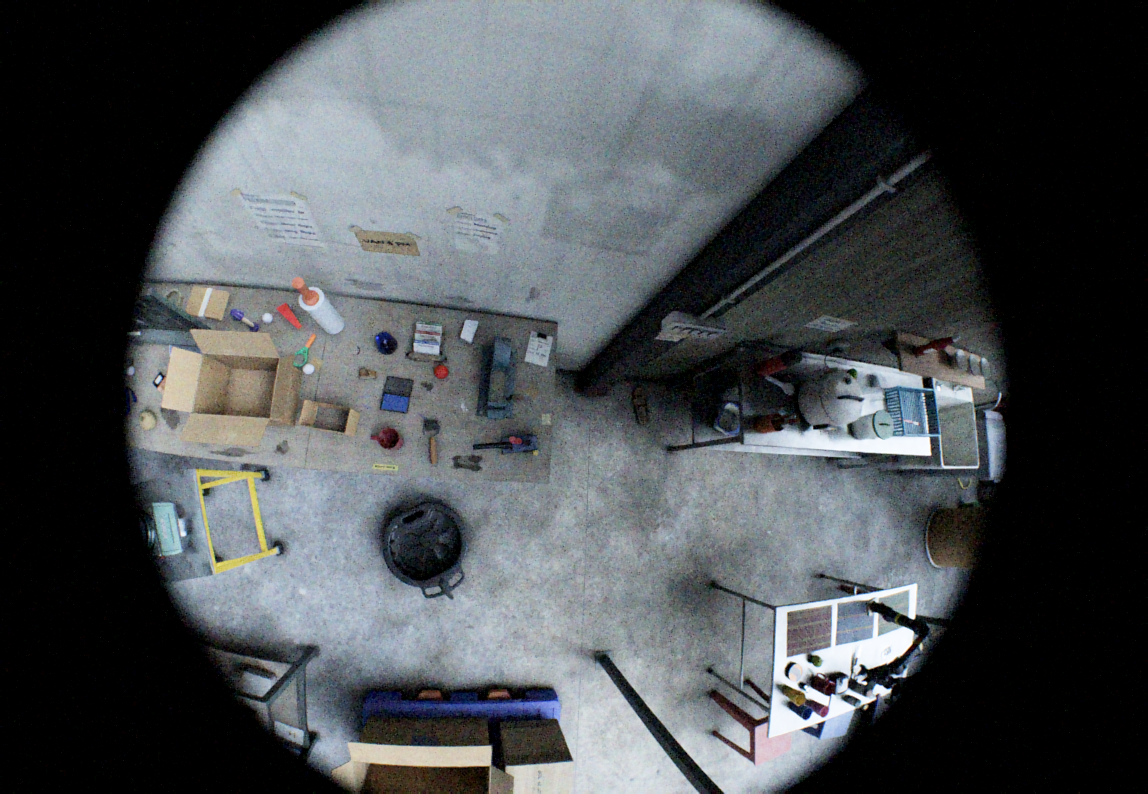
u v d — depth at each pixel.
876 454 2.552
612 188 0.974
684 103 0.716
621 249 1.238
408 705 1.887
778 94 0.666
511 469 1.643
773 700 1.751
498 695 2.059
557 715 2.044
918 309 1.443
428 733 1.756
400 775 1.691
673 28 0.568
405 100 0.727
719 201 0.990
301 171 0.910
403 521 2.092
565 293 1.550
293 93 0.677
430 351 1.630
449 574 2.067
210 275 1.430
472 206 1.063
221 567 1.430
